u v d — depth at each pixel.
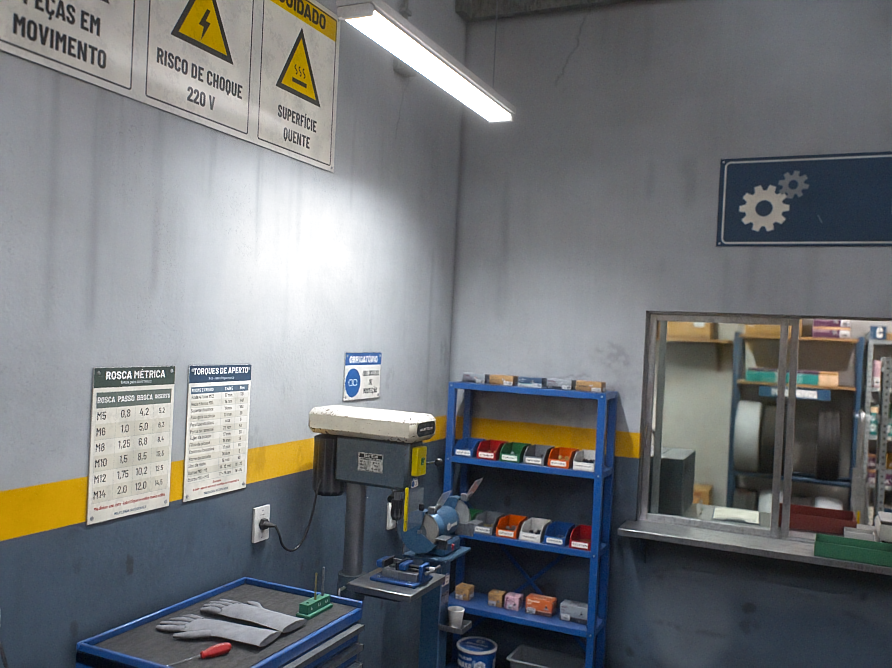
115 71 2.188
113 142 2.198
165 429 2.417
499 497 4.146
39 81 1.986
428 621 3.425
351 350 3.363
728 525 3.731
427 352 4.016
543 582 4.043
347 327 3.326
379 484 2.847
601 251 3.941
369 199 3.437
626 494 3.877
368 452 2.867
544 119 4.070
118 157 2.216
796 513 4.096
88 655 2.096
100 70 2.143
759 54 3.653
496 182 4.173
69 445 2.115
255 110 2.724
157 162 2.345
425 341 3.989
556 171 4.040
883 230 3.436
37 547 2.043
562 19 4.037
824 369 6.518
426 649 3.427
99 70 2.140
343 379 3.317
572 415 3.991
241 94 2.656
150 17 2.290
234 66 2.619
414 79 3.755
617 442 3.898
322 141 3.091
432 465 4.130
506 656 4.120
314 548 3.182
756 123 3.654
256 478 2.830
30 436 2.009
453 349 4.263
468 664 3.958
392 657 3.830
